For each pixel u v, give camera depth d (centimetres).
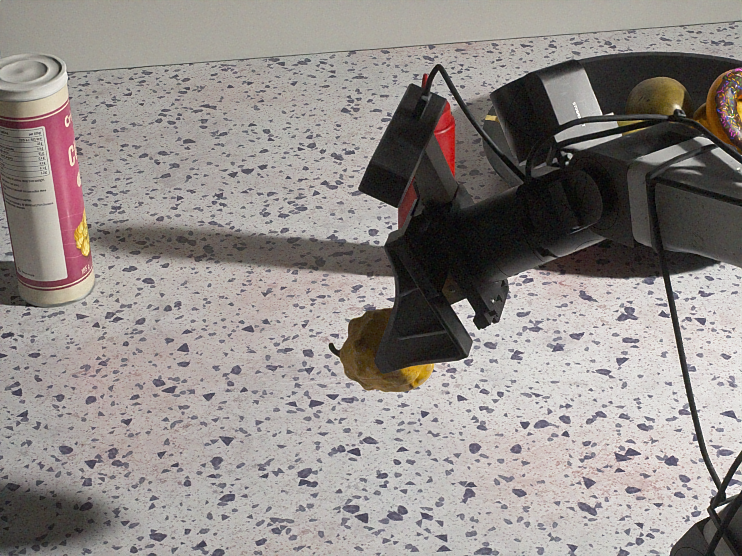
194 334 150.6
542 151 107.7
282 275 158.5
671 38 200.7
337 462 134.9
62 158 147.4
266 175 174.8
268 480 133.2
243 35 196.8
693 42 199.6
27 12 191.7
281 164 176.7
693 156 97.7
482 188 171.5
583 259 159.7
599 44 199.8
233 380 144.6
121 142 181.7
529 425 138.4
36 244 150.9
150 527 128.8
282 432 138.4
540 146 104.8
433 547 126.2
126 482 133.4
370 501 130.8
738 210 92.3
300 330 150.8
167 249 162.9
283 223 166.6
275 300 155.0
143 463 135.4
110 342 149.9
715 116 166.8
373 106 187.5
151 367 146.5
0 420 140.6
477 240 111.1
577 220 103.3
